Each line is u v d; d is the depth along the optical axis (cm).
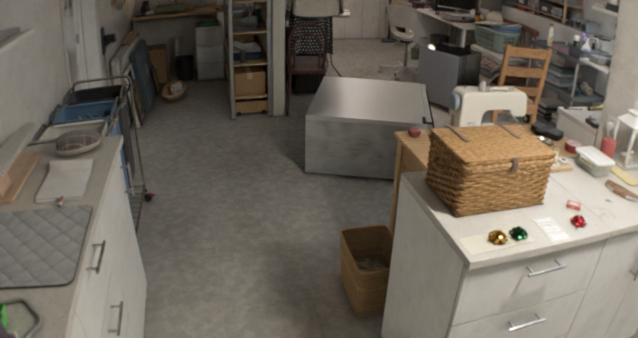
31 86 203.7
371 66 634.9
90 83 366.1
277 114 459.4
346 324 223.8
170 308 227.6
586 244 144.4
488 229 144.7
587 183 173.3
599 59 217.2
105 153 175.3
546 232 142.6
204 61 556.4
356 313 229.2
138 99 441.1
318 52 470.3
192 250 271.5
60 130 217.9
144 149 391.6
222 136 417.0
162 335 210.6
